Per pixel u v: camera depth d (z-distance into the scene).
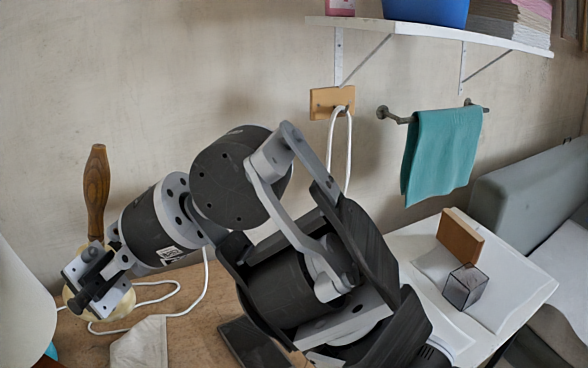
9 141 0.545
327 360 0.205
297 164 0.919
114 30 0.572
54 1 0.474
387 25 0.419
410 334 0.210
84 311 0.253
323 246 0.206
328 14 0.559
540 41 0.586
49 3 0.470
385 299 0.191
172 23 0.623
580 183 1.481
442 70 1.003
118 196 0.734
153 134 0.714
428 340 0.240
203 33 0.663
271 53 0.751
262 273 0.214
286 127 0.193
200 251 0.904
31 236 0.654
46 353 0.424
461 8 0.497
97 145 0.242
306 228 0.204
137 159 0.720
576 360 0.737
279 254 0.215
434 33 0.438
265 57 0.750
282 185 0.201
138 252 0.219
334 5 0.546
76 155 0.645
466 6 0.503
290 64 0.784
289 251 0.210
